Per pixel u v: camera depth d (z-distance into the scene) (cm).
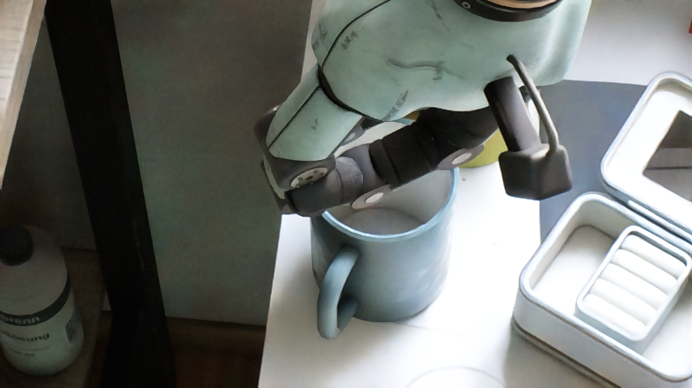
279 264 103.3
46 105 153.1
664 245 97.5
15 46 101.4
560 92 109.6
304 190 76.2
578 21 70.0
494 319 100.6
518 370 98.7
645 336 94.3
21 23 102.3
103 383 156.6
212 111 150.7
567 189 66.1
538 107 65.7
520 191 66.5
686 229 97.9
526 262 102.8
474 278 102.3
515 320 99.0
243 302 177.2
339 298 99.7
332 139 73.0
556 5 65.5
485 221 104.5
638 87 109.7
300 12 138.4
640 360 93.4
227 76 146.4
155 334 166.6
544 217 104.3
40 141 157.9
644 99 101.2
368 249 93.8
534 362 98.9
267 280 173.0
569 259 100.4
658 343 97.1
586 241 101.0
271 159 75.4
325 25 68.4
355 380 98.7
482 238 103.8
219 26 141.1
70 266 161.5
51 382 154.6
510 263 102.8
